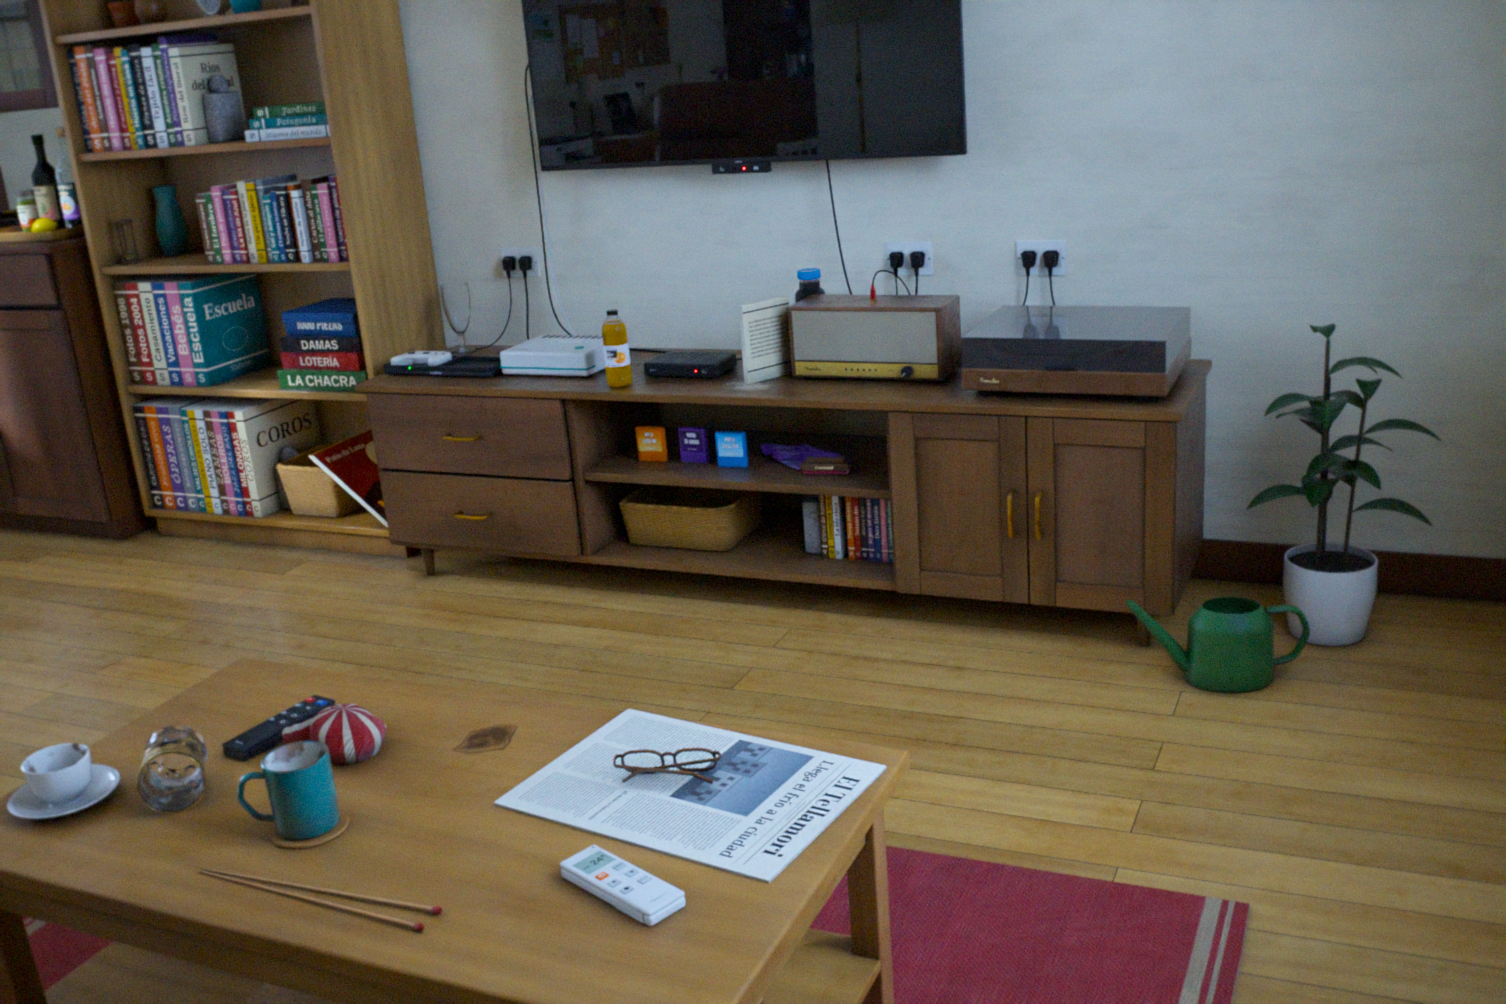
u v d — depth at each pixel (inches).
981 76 128.14
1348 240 120.03
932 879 90.64
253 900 63.78
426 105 152.57
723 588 141.42
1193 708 110.04
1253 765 101.18
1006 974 80.99
